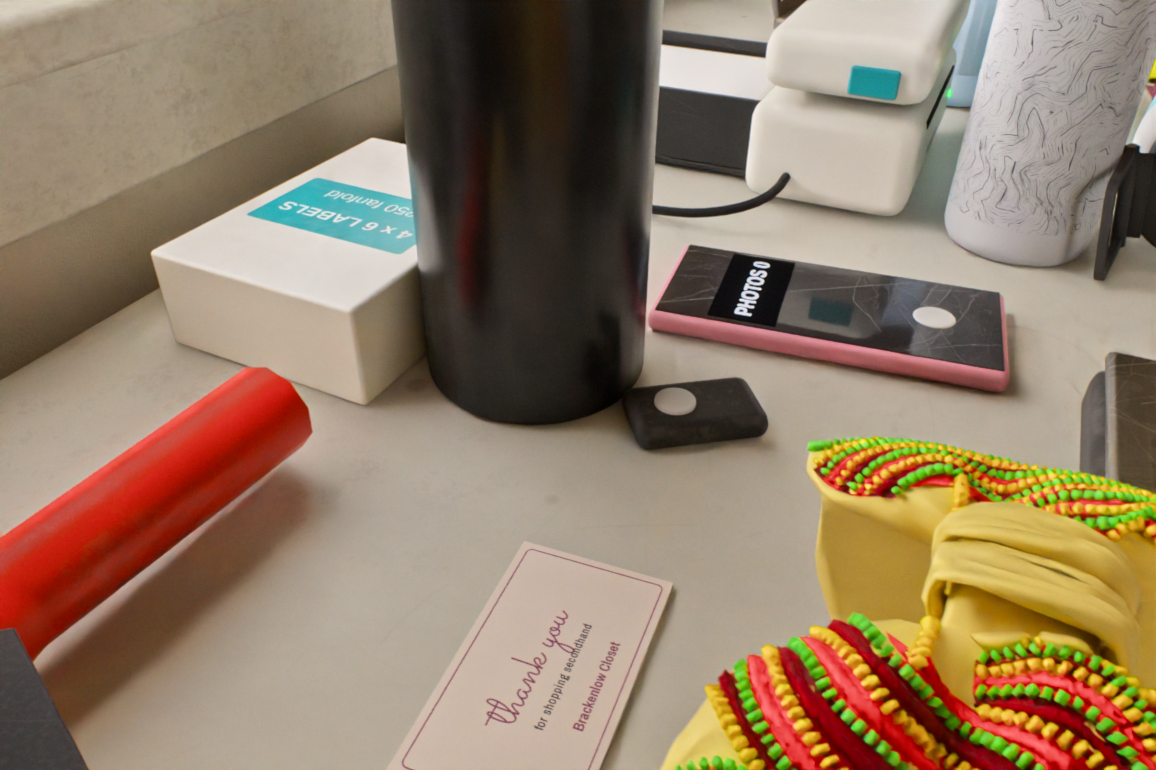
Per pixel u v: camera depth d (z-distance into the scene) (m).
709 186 0.555
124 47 0.409
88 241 0.468
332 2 0.565
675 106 0.552
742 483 0.335
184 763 0.243
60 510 0.262
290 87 0.550
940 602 0.111
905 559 0.187
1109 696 0.092
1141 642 0.174
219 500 0.295
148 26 0.416
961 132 0.634
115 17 0.400
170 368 0.393
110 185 0.453
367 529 0.315
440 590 0.293
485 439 0.355
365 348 0.360
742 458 0.347
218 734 0.250
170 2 0.424
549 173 0.300
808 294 0.427
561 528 0.316
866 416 0.369
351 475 0.337
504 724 0.251
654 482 0.335
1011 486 0.129
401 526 0.316
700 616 0.285
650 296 0.446
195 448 0.289
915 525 0.124
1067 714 0.091
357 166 0.459
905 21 0.489
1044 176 0.443
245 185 0.558
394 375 0.383
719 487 0.333
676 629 0.280
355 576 0.297
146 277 0.507
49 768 0.185
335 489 0.331
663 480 0.336
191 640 0.276
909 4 0.520
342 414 0.367
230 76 0.505
